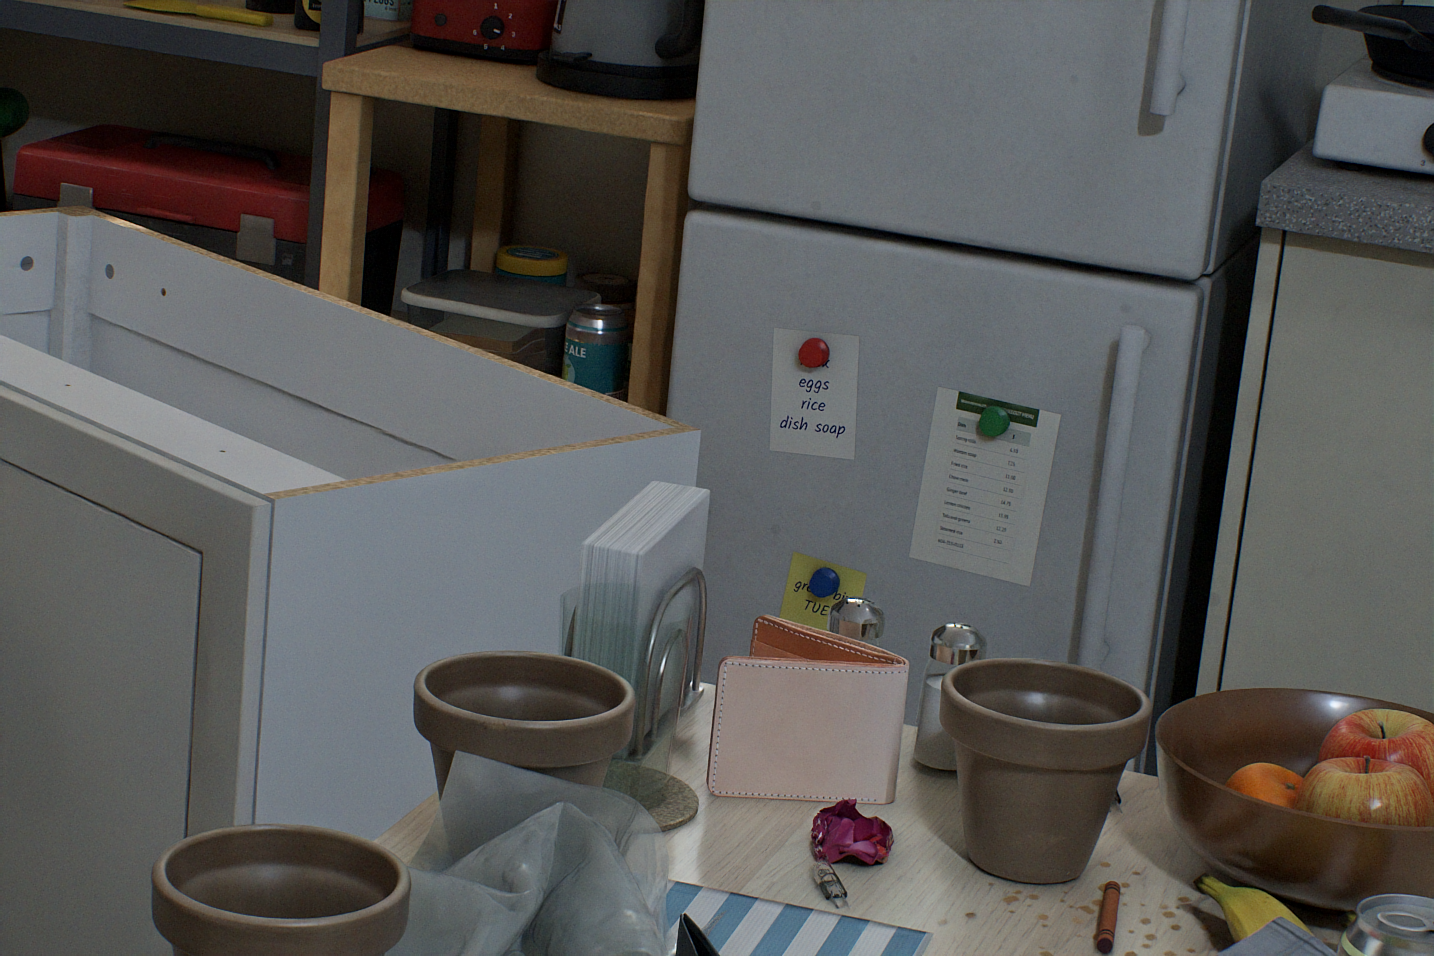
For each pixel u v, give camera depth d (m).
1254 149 3.203
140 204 3.729
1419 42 3.031
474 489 2.608
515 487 2.639
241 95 3.972
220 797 2.536
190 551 2.525
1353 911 1.730
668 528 1.929
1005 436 3.132
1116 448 3.037
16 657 2.716
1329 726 1.923
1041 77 3.042
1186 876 1.836
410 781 2.643
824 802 1.890
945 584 3.187
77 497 2.626
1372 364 3.018
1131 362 3.014
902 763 1.962
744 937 1.694
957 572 3.180
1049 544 3.143
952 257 3.112
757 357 3.195
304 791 2.566
